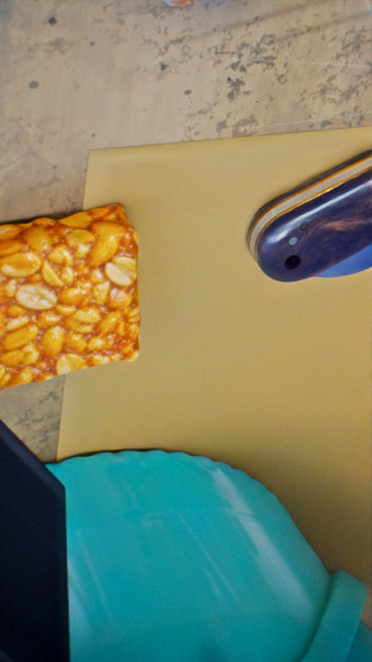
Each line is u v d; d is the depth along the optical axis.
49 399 0.391
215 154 0.362
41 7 0.317
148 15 0.329
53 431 0.399
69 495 0.393
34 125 0.335
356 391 0.441
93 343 0.364
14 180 0.342
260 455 0.442
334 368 0.431
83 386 0.393
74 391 0.393
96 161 0.348
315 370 0.428
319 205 0.370
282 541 0.412
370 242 0.384
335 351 0.426
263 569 0.388
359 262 0.396
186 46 0.339
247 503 0.419
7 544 0.106
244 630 0.359
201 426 0.422
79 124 0.340
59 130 0.339
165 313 0.389
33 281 0.344
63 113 0.336
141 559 0.374
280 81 0.357
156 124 0.349
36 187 0.346
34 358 0.359
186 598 0.364
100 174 0.351
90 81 0.334
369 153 0.378
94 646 0.349
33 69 0.326
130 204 0.361
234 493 0.419
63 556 0.112
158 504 0.396
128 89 0.340
